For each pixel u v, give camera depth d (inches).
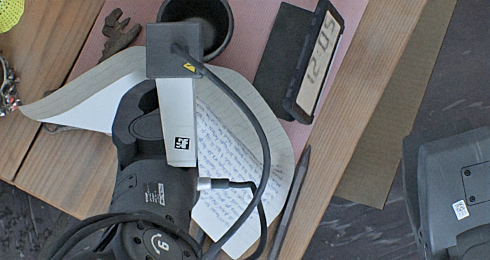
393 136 72.83
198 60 42.65
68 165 55.39
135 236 40.63
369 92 55.95
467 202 45.18
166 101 43.34
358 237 84.69
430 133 48.15
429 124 85.85
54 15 56.41
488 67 86.45
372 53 56.22
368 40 56.30
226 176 52.00
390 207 85.01
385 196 71.96
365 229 84.78
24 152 55.48
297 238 54.96
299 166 55.08
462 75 86.37
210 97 55.45
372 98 55.91
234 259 54.81
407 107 73.01
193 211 52.87
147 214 41.36
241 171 52.16
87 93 55.31
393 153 72.52
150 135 45.36
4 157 55.43
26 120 55.68
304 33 56.03
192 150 44.36
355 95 55.92
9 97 53.90
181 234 41.61
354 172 73.14
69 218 84.88
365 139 73.47
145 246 40.50
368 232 84.75
